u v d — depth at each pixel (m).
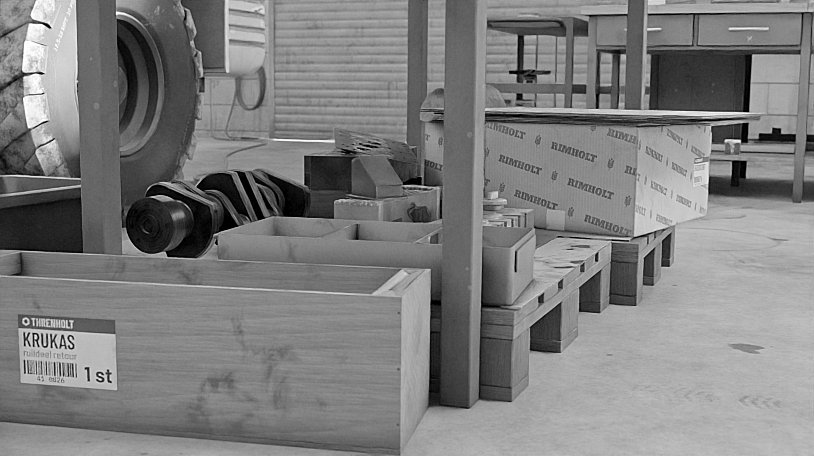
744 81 5.791
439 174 2.883
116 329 1.409
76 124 3.208
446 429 1.460
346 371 1.351
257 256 1.688
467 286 1.528
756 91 8.086
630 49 2.888
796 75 7.960
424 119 2.802
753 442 1.415
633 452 1.373
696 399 1.613
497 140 2.521
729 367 1.803
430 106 2.808
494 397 1.598
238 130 9.884
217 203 2.030
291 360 1.365
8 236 1.747
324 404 1.364
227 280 1.590
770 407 1.574
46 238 1.836
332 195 2.510
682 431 1.460
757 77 8.070
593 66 4.809
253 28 4.278
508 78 8.753
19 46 2.990
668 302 2.360
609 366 1.804
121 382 1.419
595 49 4.796
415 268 1.536
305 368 1.362
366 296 1.332
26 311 1.434
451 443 1.402
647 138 2.368
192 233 1.937
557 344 1.891
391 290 1.367
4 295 1.437
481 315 1.590
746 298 2.414
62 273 1.645
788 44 4.460
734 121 2.442
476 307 1.553
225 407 1.393
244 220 2.070
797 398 1.621
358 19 9.215
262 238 1.681
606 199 2.378
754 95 8.095
